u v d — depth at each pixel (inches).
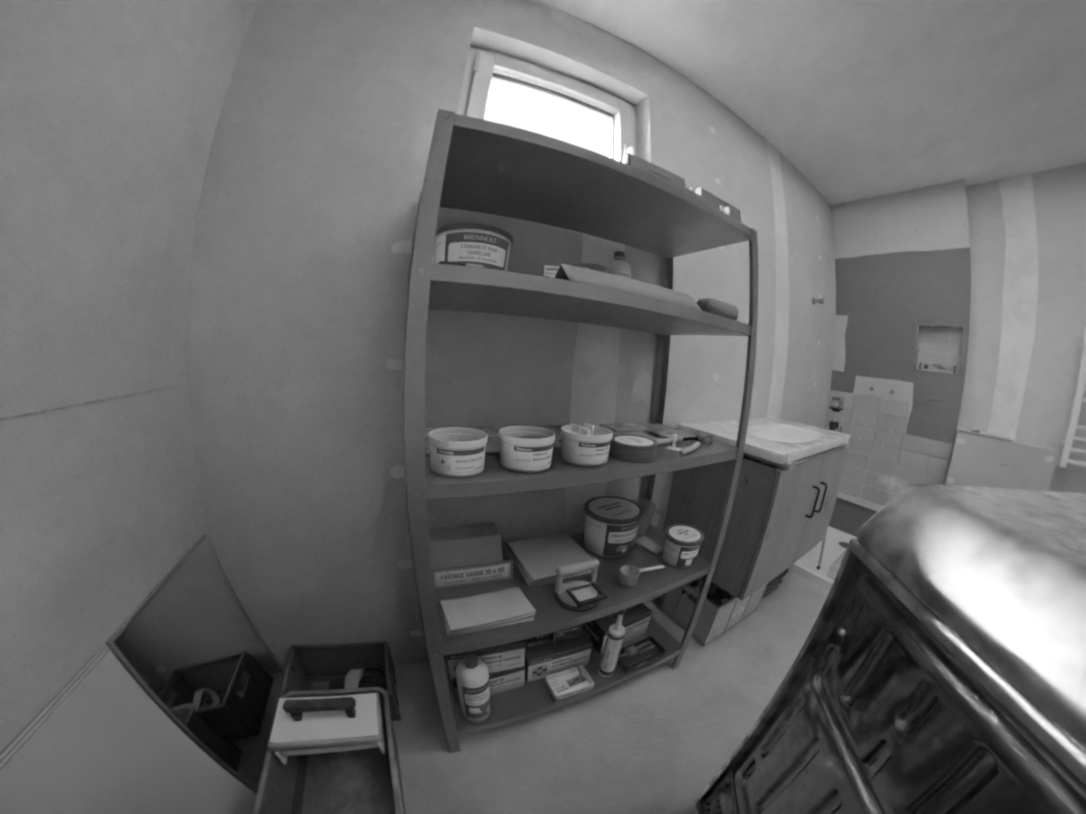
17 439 6.33
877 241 58.23
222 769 11.89
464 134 17.76
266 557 27.80
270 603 28.19
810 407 70.98
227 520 25.52
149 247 14.74
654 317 28.21
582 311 29.02
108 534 11.36
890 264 56.18
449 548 32.50
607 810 18.66
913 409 53.95
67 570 8.00
